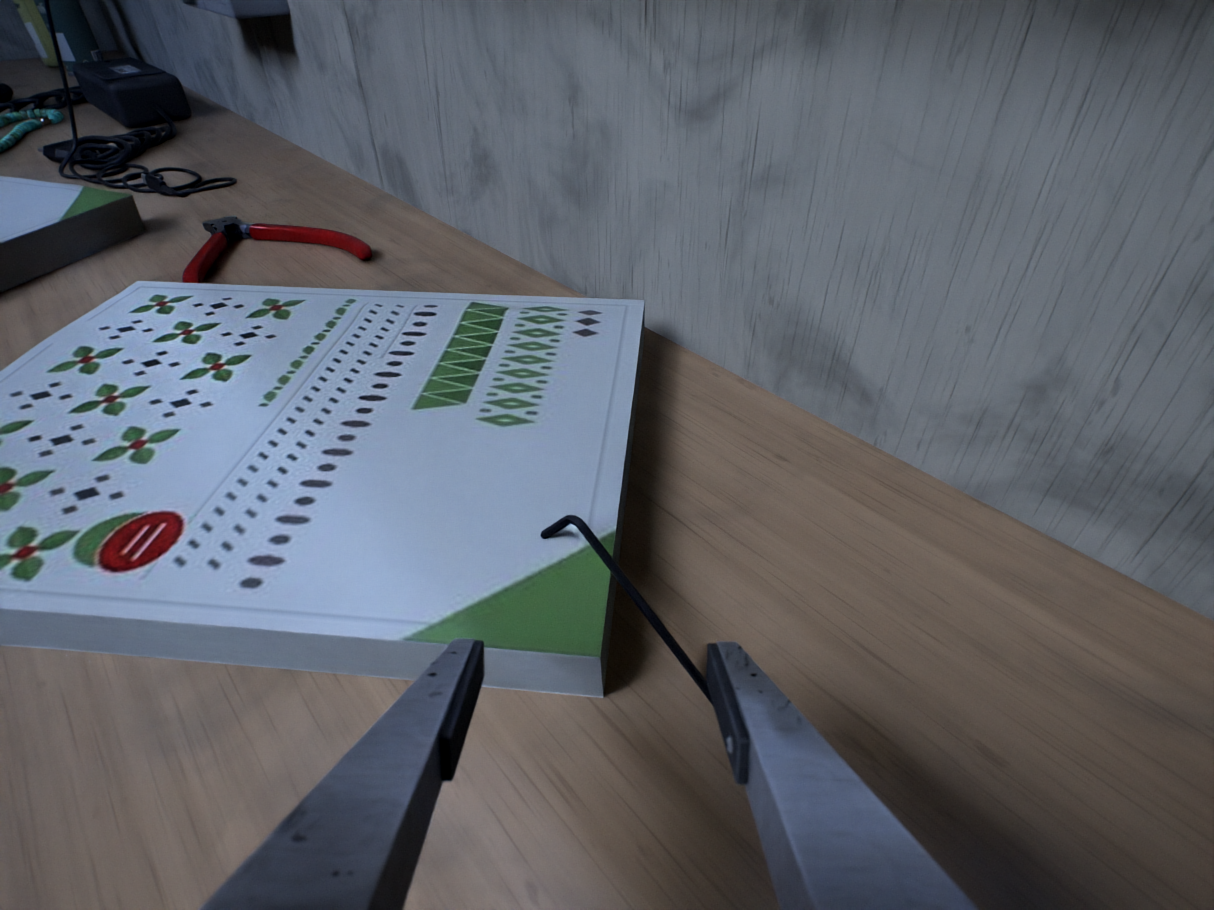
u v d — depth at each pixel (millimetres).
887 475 276
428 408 271
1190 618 220
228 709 200
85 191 486
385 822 90
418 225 503
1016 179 210
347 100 552
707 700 199
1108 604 224
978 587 230
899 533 251
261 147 673
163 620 192
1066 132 196
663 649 213
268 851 85
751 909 158
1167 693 199
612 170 347
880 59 226
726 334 334
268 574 204
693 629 219
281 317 332
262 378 290
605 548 209
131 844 172
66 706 202
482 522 219
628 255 366
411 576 203
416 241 479
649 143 320
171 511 227
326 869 82
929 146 225
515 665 189
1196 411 201
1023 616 221
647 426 305
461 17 389
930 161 227
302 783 183
